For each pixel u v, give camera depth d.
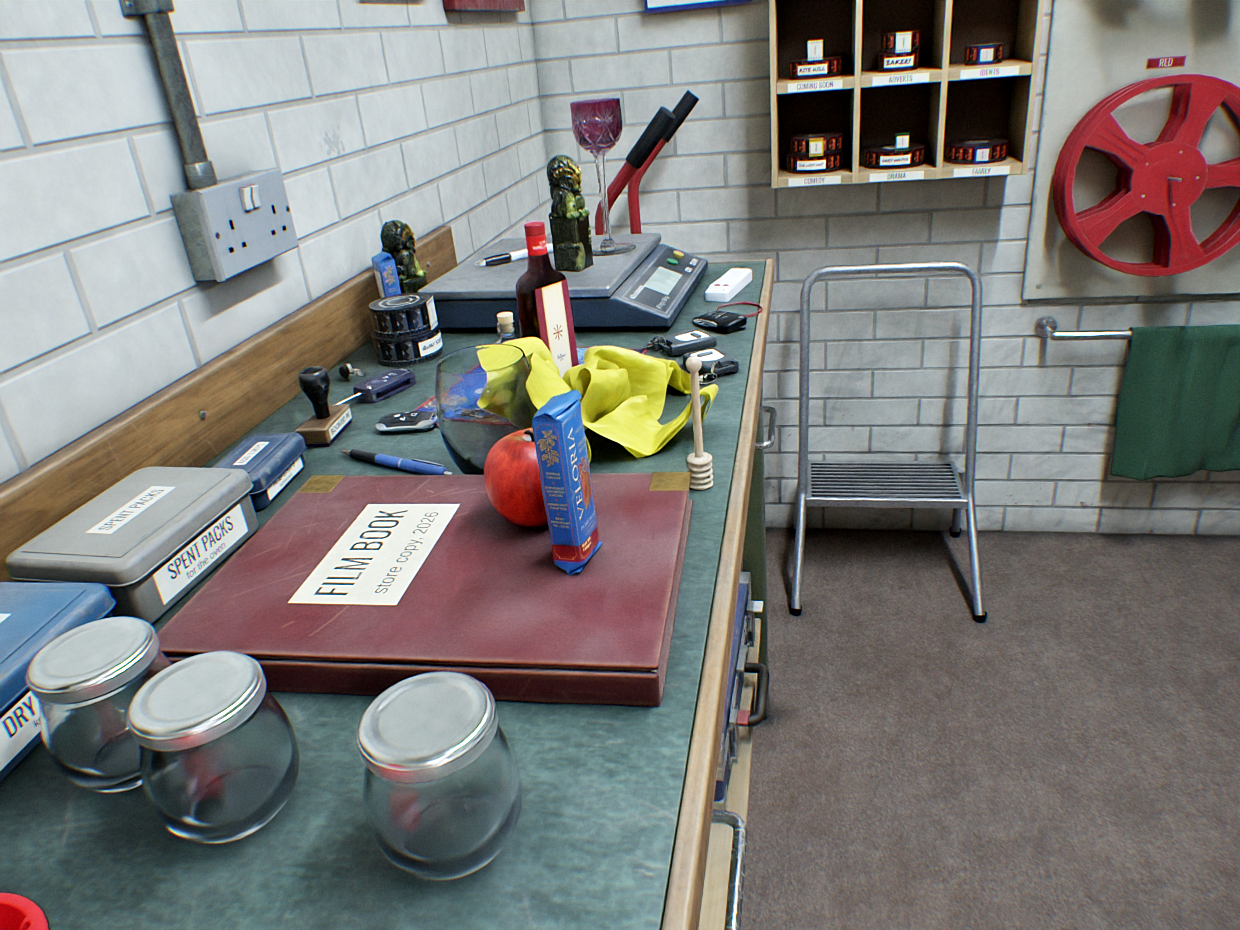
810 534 2.323
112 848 0.430
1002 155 1.746
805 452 2.027
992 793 1.512
